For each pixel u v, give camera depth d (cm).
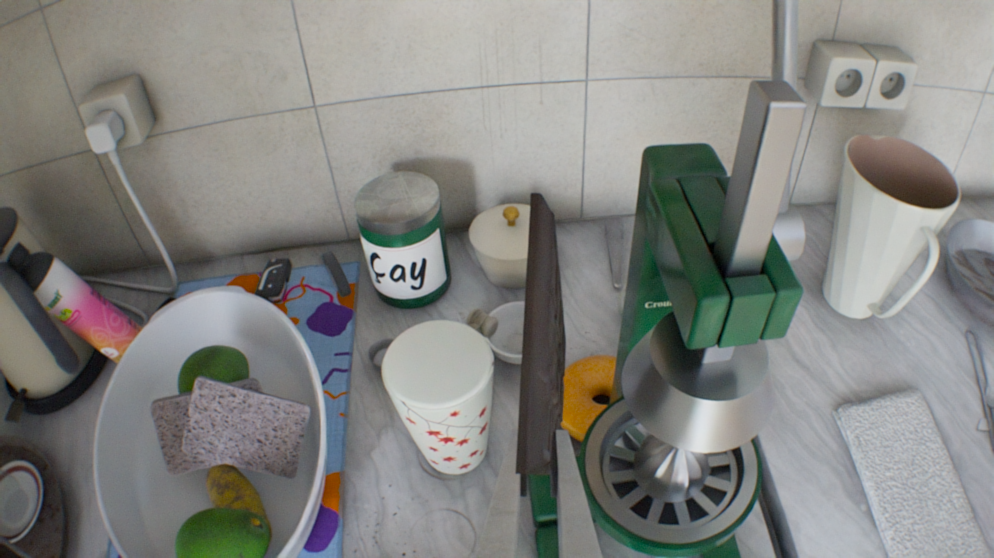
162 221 72.7
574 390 58.3
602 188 78.2
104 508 45.9
